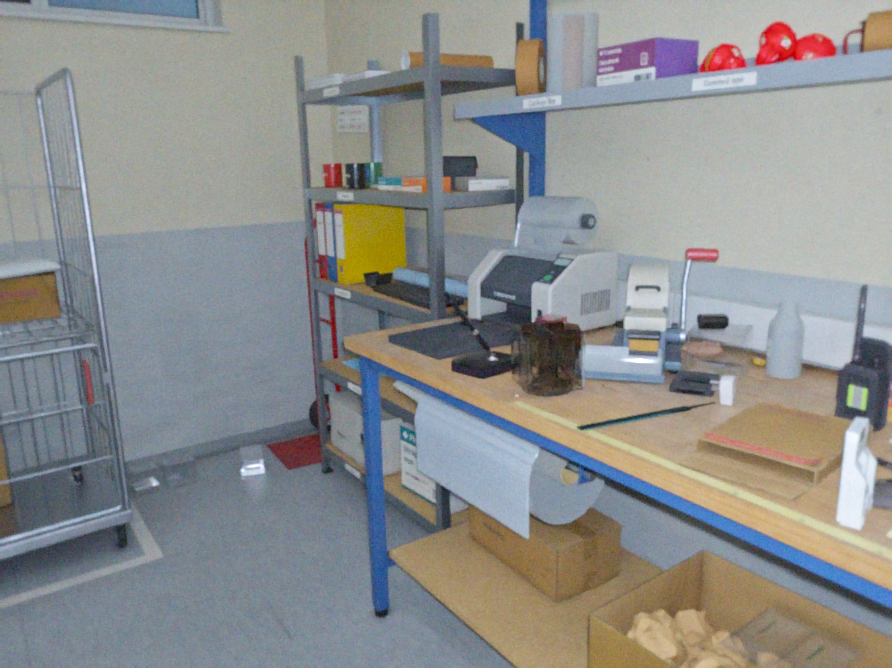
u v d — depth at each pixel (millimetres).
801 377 1571
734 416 1278
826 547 928
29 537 2427
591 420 1348
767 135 1690
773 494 1042
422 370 1705
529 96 1839
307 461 3372
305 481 3178
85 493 2742
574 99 1712
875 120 1491
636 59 1644
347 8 3234
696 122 1842
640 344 1559
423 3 2748
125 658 2067
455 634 2136
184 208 3219
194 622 2221
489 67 2231
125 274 3128
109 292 3104
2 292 2526
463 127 2657
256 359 3541
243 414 3554
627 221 2079
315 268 3078
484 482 1826
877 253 1527
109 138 2998
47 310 2604
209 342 3392
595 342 1903
